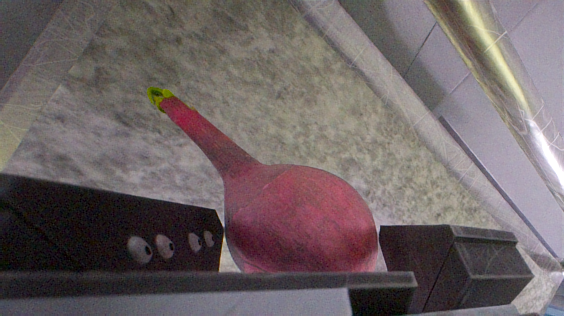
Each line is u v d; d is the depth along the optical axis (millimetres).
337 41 149
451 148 204
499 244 79
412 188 192
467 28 120
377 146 172
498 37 124
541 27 300
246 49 128
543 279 307
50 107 103
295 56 139
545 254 301
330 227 110
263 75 134
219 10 121
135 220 56
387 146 175
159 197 125
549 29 298
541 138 159
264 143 141
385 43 367
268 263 107
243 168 107
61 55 103
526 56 336
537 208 643
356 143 165
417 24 319
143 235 58
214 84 126
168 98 96
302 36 138
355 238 120
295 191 104
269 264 107
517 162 528
